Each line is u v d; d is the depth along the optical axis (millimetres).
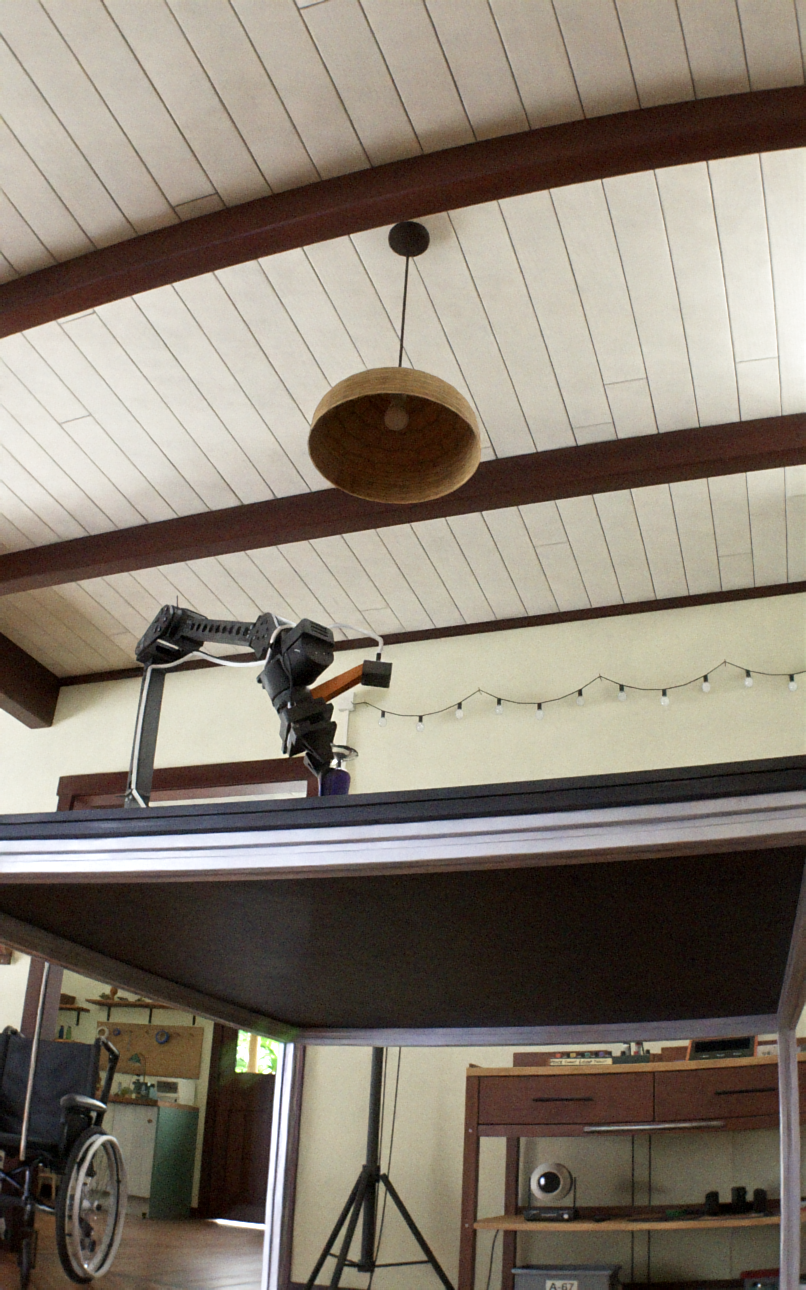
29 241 2555
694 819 875
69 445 3345
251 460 3398
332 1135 3458
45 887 1269
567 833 906
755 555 3751
